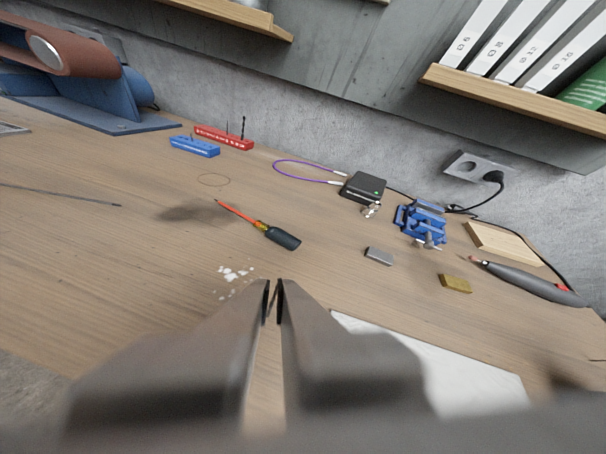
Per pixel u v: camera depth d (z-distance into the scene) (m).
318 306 0.064
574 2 0.274
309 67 0.467
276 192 0.463
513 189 0.558
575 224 0.576
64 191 0.311
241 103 0.613
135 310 0.210
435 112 0.457
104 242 0.261
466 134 0.470
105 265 0.238
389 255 0.368
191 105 0.669
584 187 0.505
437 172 0.587
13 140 0.377
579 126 0.331
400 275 0.349
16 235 0.240
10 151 0.352
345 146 0.613
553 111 0.327
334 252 0.353
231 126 0.682
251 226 0.353
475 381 0.234
